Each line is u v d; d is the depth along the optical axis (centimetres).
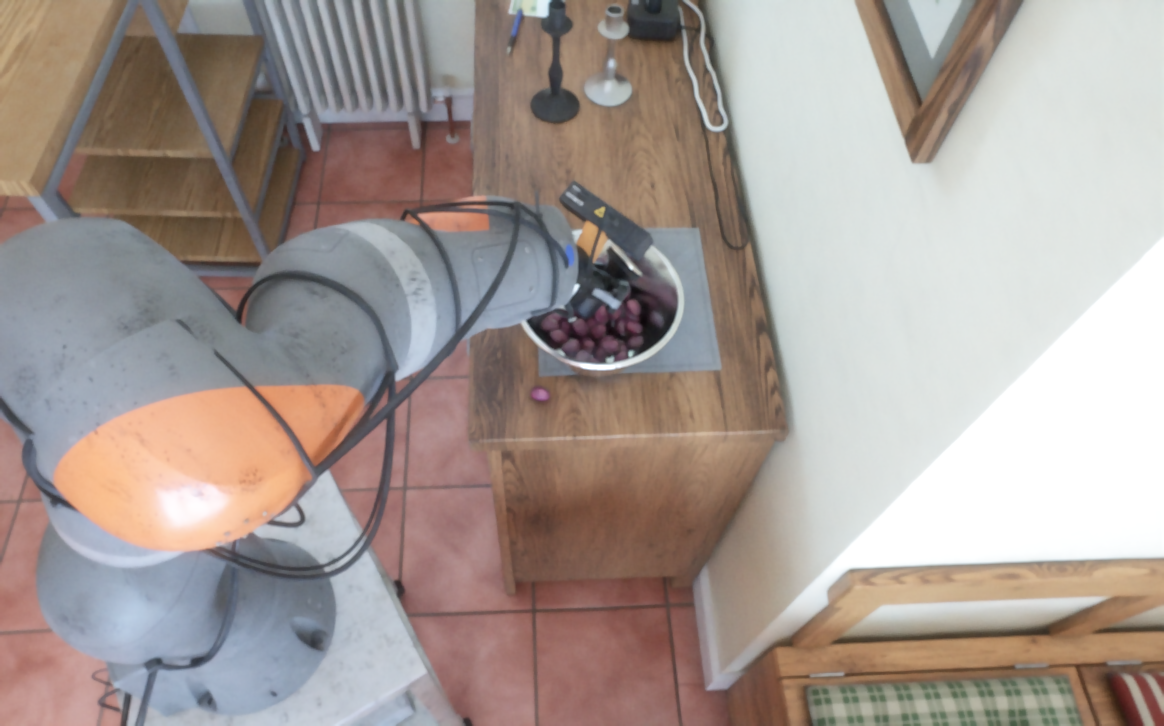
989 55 66.8
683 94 152.6
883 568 109.5
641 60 157.1
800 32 113.5
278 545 112.6
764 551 138.4
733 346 124.7
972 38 66.3
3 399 45.1
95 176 221.1
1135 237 52.4
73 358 43.4
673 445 124.6
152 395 43.9
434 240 67.3
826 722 134.3
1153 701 137.1
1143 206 51.7
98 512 45.2
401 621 116.0
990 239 68.6
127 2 151.5
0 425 211.1
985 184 69.1
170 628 80.1
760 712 154.4
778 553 130.5
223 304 53.0
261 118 233.8
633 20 156.8
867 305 93.8
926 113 74.2
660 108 150.6
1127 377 65.9
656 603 192.3
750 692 161.3
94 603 75.3
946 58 70.5
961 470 81.4
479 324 71.0
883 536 98.4
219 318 48.9
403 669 112.7
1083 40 56.8
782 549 128.4
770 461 133.7
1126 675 140.3
